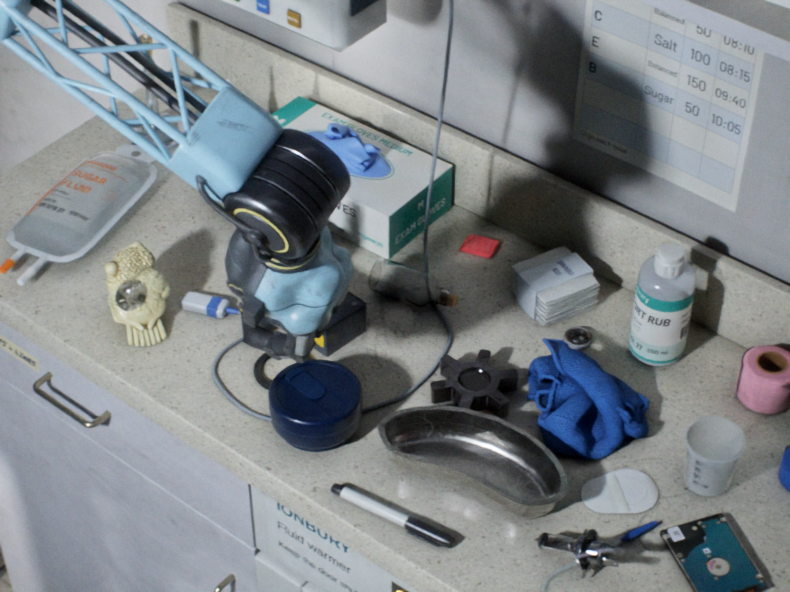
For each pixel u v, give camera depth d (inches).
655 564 58.85
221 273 71.28
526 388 65.92
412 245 72.87
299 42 77.50
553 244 72.19
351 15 63.66
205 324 68.72
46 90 95.20
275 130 50.54
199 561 72.99
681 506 61.03
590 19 64.67
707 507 60.99
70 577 84.91
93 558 81.25
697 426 61.38
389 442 62.95
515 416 64.69
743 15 47.84
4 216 74.32
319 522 61.64
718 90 62.33
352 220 72.11
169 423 65.33
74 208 72.27
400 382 66.13
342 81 75.98
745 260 66.31
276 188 49.76
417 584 59.38
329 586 65.96
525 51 68.11
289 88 78.46
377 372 66.57
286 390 62.90
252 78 79.95
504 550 59.37
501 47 68.91
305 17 64.62
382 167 72.88
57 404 70.99
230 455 63.38
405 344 67.87
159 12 83.57
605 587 58.03
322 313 56.13
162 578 76.83
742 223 65.33
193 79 51.17
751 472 62.38
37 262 70.40
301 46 77.57
